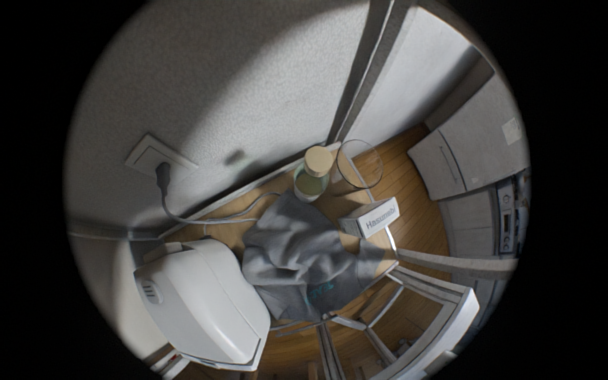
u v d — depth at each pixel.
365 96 0.195
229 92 0.121
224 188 0.336
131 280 0.101
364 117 0.347
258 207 0.321
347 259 0.261
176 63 0.053
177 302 0.085
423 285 0.173
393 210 0.201
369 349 0.422
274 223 0.305
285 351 0.471
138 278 0.082
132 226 0.175
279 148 0.302
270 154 0.306
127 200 0.118
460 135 0.340
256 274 0.244
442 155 0.531
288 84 0.152
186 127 0.124
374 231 0.192
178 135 0.125
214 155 0.205
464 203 0.458
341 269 0.253
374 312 0.566
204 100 0.111
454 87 0.355
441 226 0.711
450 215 0.615
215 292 0.138
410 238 0.707
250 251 0.270
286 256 0.254
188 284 0.106
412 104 0.399
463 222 0.470
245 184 0.387
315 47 0.107
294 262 0.256
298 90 0.169
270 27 0.068
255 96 0.147
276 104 0.178
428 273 0.607
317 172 0.147
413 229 0.723
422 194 0.791
